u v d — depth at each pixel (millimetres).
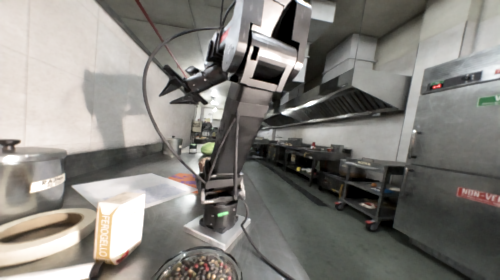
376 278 967
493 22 1452
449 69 1144
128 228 199
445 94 1149
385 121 2318
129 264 199
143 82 187
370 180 2319
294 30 174
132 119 845
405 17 2119
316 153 2739
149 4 2221
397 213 1360
